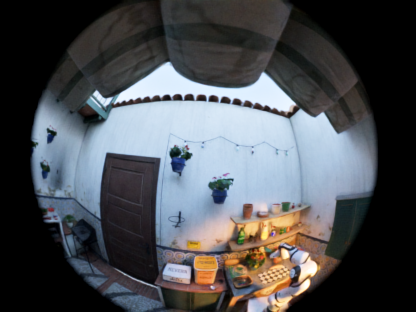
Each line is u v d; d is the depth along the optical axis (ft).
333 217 1.257
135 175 3.683
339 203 1.137
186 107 4.683
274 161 4.054
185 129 4.322
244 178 3.809
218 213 3.401
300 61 0.701
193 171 3.828
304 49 0.476
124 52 0.701
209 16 0.358
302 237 2.430
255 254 2.491
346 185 1.084
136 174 3.698
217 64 0.923
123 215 3.111
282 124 4.716
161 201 3.441
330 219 1.368
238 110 4.758
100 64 0.573
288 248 1.248
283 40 0.666
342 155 1.454
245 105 5.052
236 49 0.695
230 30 0.482
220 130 4.366
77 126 3.252
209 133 4.303
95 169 3.553
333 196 1.620
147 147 4.032
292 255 0.955
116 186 3.464
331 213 1.440
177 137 4.097
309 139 3.408
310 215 2.566
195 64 0.993
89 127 4.319
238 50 0.704
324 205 1.962
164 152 3.997
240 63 0.875
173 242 2.957
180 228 3.169
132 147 4.006
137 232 2.951
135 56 0.894
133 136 4.164
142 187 3.582
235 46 0.659
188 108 4.667
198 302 1.031
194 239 3.052
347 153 1.198
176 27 0.550
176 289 1.268
